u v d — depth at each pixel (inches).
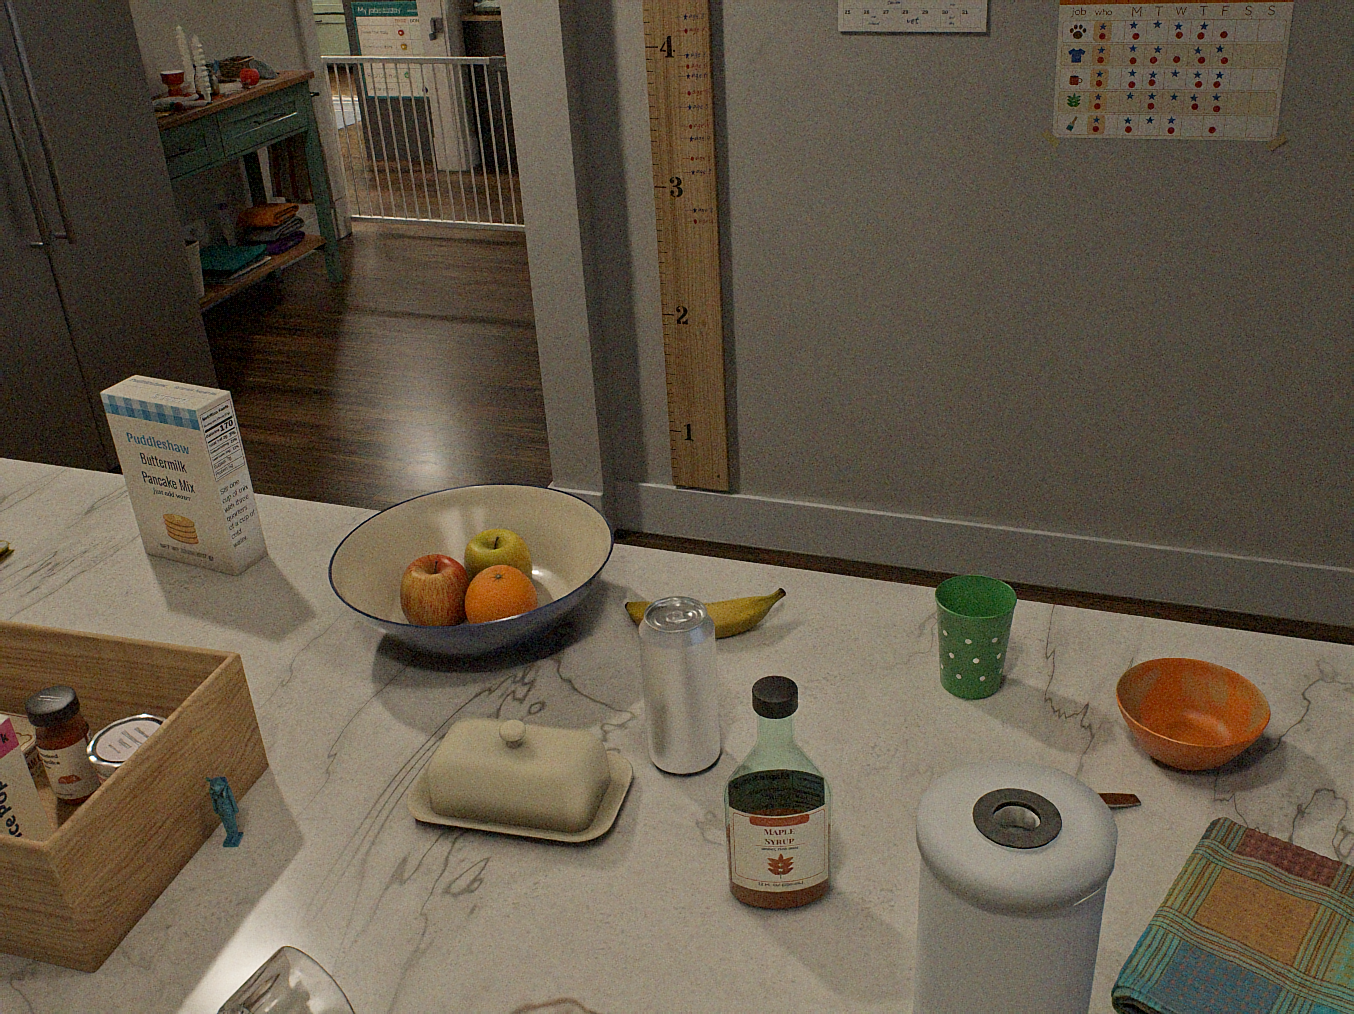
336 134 231.98
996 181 107.57
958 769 31.73
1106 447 115.02
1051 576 122.10
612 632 55.10
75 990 39.49
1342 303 102.65
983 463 119.81
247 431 163.79
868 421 121.85
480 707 51.01
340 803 46.47
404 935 40.83
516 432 159.11
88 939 39.60
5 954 40.91
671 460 130.51
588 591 52.63
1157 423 112.41
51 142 133.92
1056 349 112.45
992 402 116.74
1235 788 44.60
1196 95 99.30
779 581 57.92
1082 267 108.42
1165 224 104.53
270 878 43.34
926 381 117.98
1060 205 106.69
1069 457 116.65
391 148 286.93
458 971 39.45
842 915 40.60
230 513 59.76
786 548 130.82
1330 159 98.15
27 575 61.99
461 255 223.18
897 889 41.43
